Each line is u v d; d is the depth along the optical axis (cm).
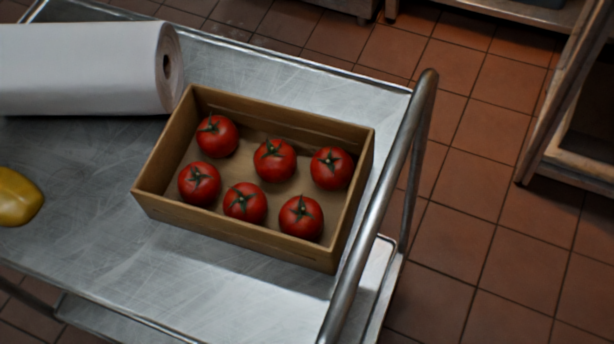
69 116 99.6
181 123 89.2
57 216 90.1
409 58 206.3
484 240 170.4
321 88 98.3
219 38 104.6
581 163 163.6
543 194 176.1
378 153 91.1
